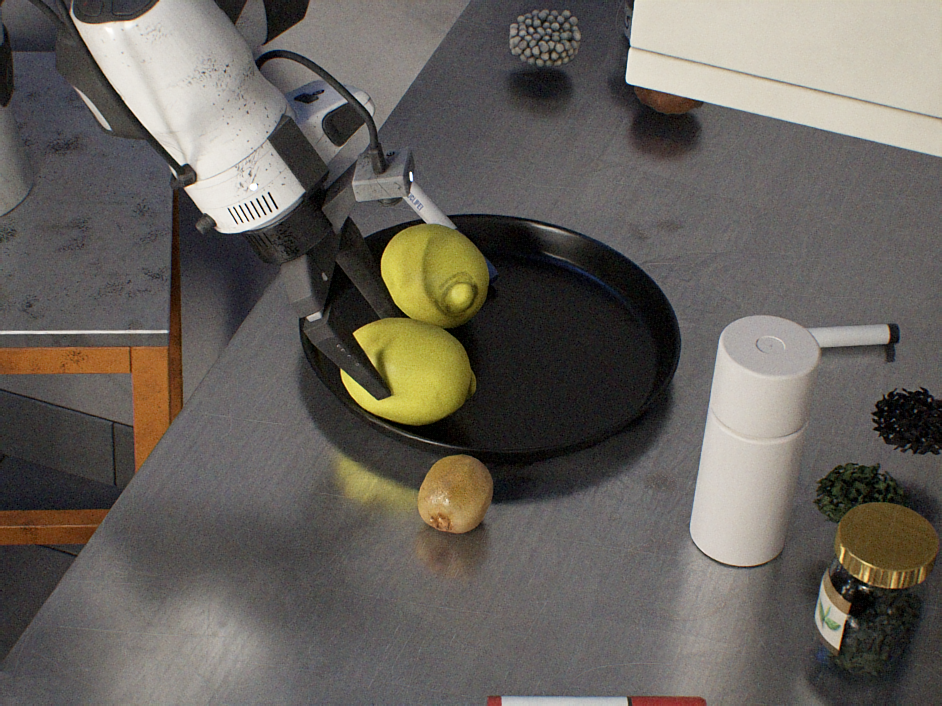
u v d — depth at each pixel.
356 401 1.637
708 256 1.840
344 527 1.573
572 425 1.669
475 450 1.606
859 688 1.485
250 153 1.492
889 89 0.853
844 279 1.827
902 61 0.845
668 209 1.887
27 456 2.873
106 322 1.861
